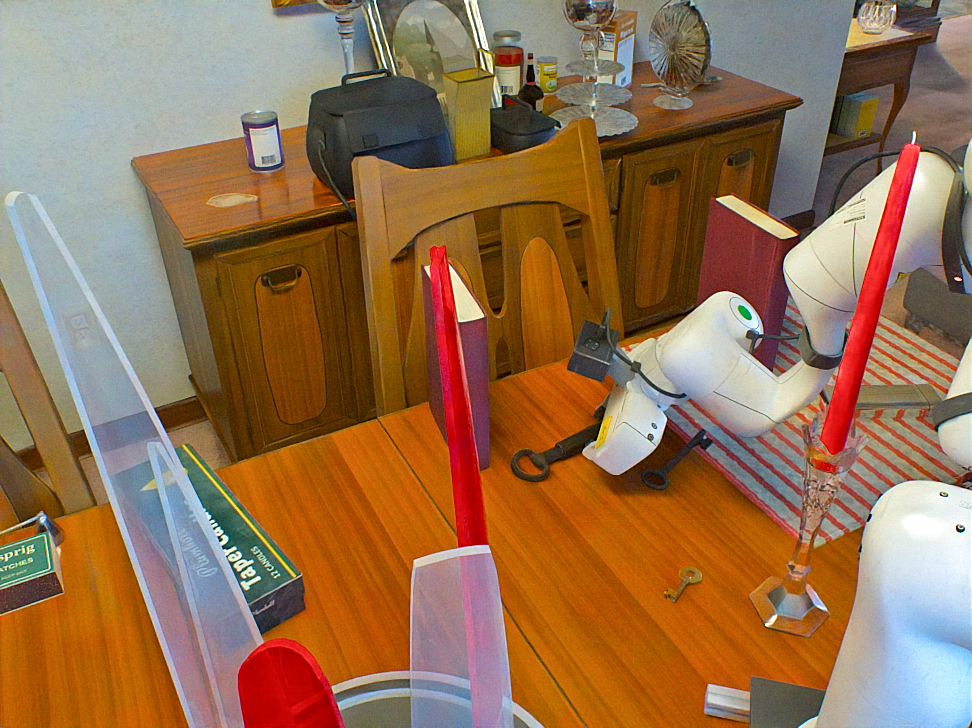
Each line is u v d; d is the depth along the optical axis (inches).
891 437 44.74
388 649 34.59
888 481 42.02
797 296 32.04
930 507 21.92
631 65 91.44
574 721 31.90
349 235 71.38
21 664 34.19
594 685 33.11
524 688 33.06
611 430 40.61
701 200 89.75
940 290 83.99
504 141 76.01
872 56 130.53
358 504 41.40
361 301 75.22
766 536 39.35
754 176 92.33
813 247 31.58
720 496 41.52
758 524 39.98
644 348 43.96
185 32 74.97
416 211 47.01
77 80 72.63
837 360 33.10
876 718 24.37
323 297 73.13
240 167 75.29
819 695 31.47
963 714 23.52
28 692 33.15
